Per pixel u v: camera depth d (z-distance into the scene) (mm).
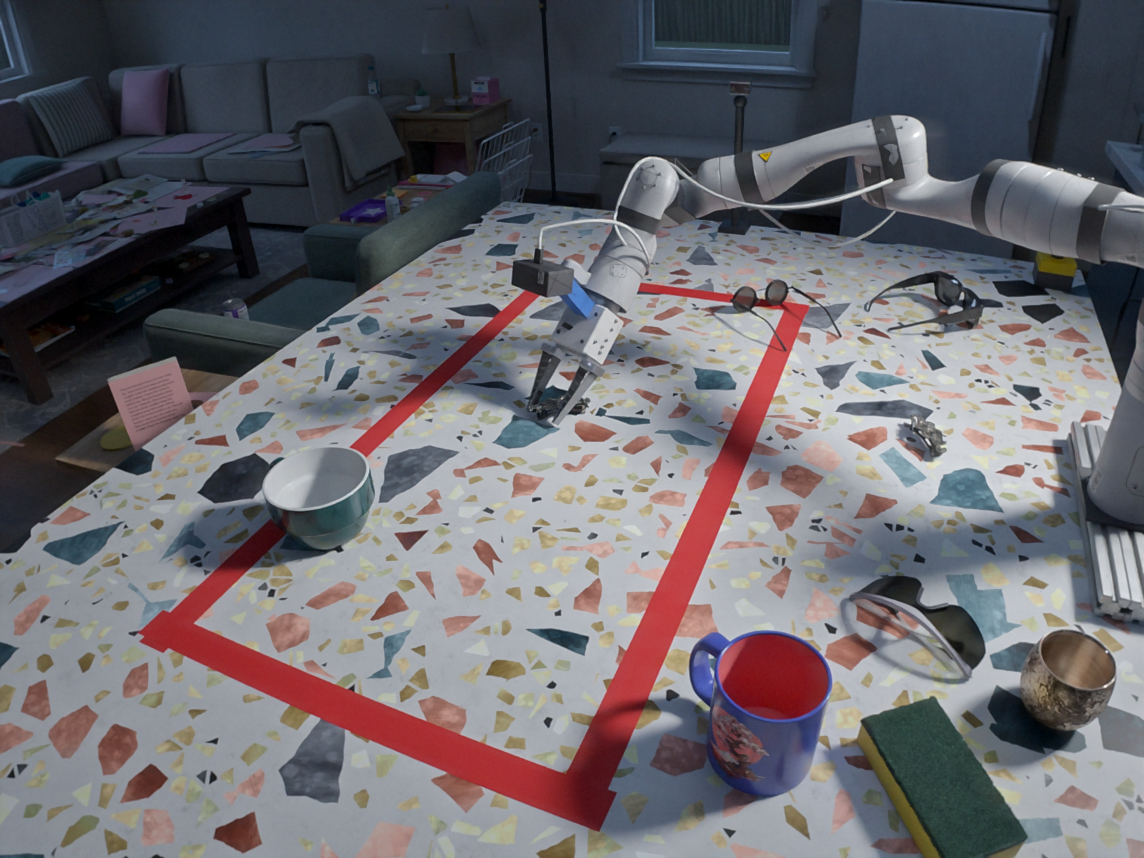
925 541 843
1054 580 777
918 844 554
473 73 4605
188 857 576
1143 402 732
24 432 2726
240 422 1123
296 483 914
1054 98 2957
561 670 727
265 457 1045
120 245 3070
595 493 947
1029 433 1002
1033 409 1050
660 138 4088
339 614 799
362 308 1434
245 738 673
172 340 2029
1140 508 775
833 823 581
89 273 2989
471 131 4169
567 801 613
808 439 1018
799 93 3949
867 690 684
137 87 4923
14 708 698
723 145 3925
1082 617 731
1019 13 2704
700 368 1186
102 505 970
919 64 2959
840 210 4188
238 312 2165
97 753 658
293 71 4560
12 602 823
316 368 1249
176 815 607
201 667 743
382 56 4773
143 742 669
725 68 3976
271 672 736
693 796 611
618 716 680
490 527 904
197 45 5264
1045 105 2987
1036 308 1318
